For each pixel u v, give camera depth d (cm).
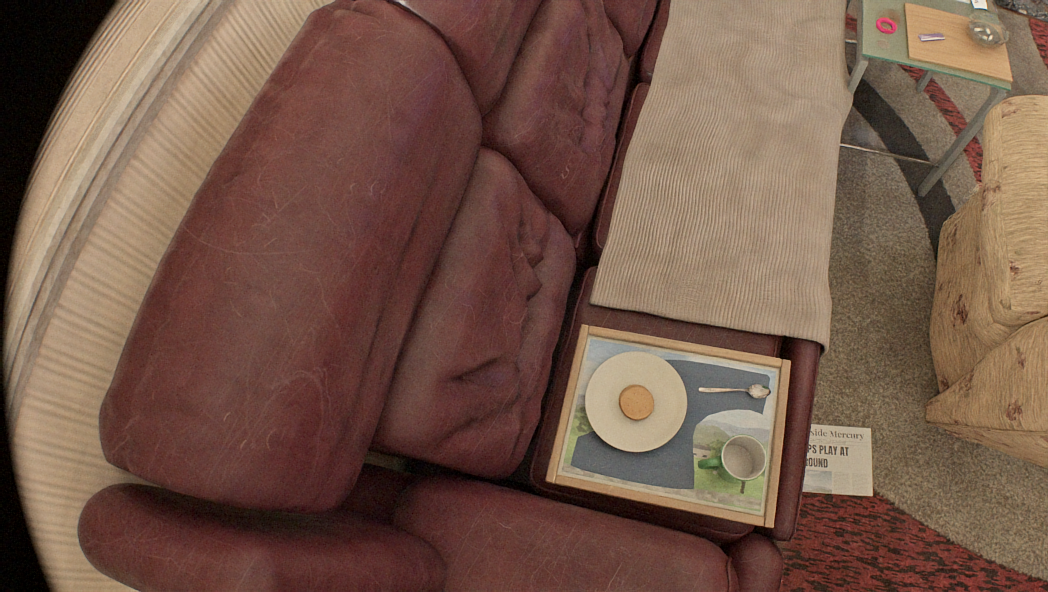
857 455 142.6
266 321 50.3
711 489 96.5
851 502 139.5
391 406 72.2
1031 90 181.6
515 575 81.1
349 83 57.8
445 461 81.9
